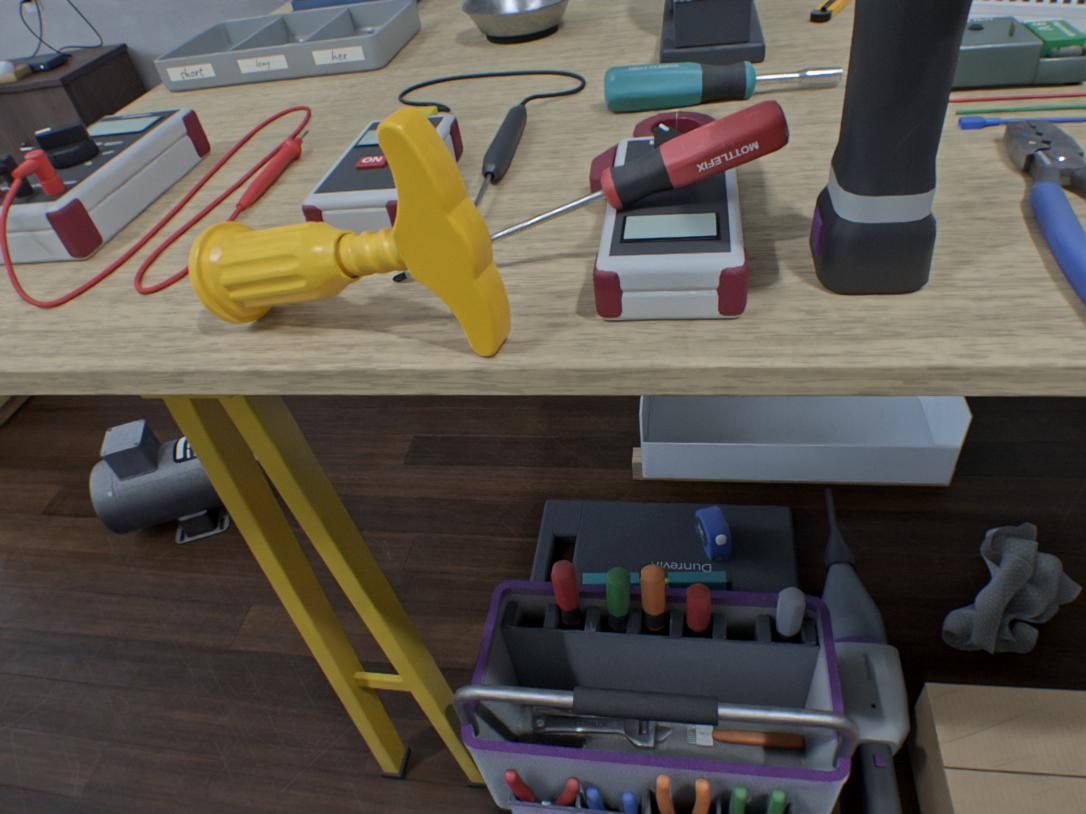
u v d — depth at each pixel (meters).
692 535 1.172
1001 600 0.989
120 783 1.009
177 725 1.066
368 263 0.304
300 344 0.345
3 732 1.090
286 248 0.313
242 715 1.066
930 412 1.231
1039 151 0.371
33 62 2.440
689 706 0.679
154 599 1.249
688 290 0.308
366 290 0.374
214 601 1.230
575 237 0.387
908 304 0.308
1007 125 0.399
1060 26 0.461
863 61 0.265
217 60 0.683
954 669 0.980
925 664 0.991
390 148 0.263
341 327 0.351
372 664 1.103
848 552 1.056
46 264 0.452
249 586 1.245
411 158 0.262
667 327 0.317
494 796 0.863
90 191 0.446
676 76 0.490
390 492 1.369
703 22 0.540
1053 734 0.786
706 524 1.104
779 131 0.305
